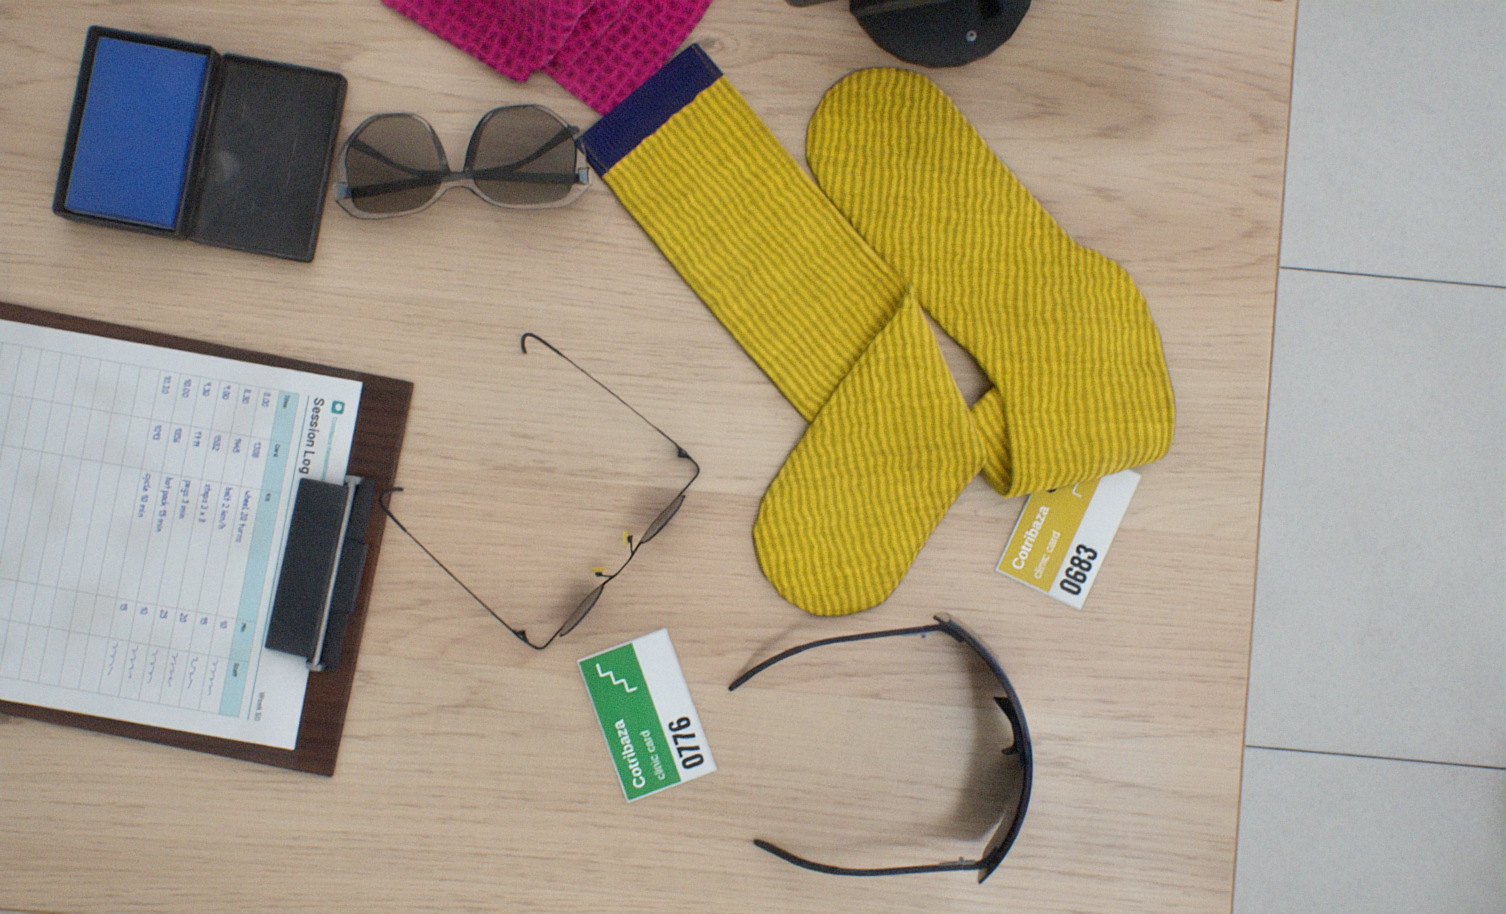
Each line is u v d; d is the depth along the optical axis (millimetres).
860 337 629
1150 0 643
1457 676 1374
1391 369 1385
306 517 616
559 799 623
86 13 635
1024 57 641
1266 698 1370
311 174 630
